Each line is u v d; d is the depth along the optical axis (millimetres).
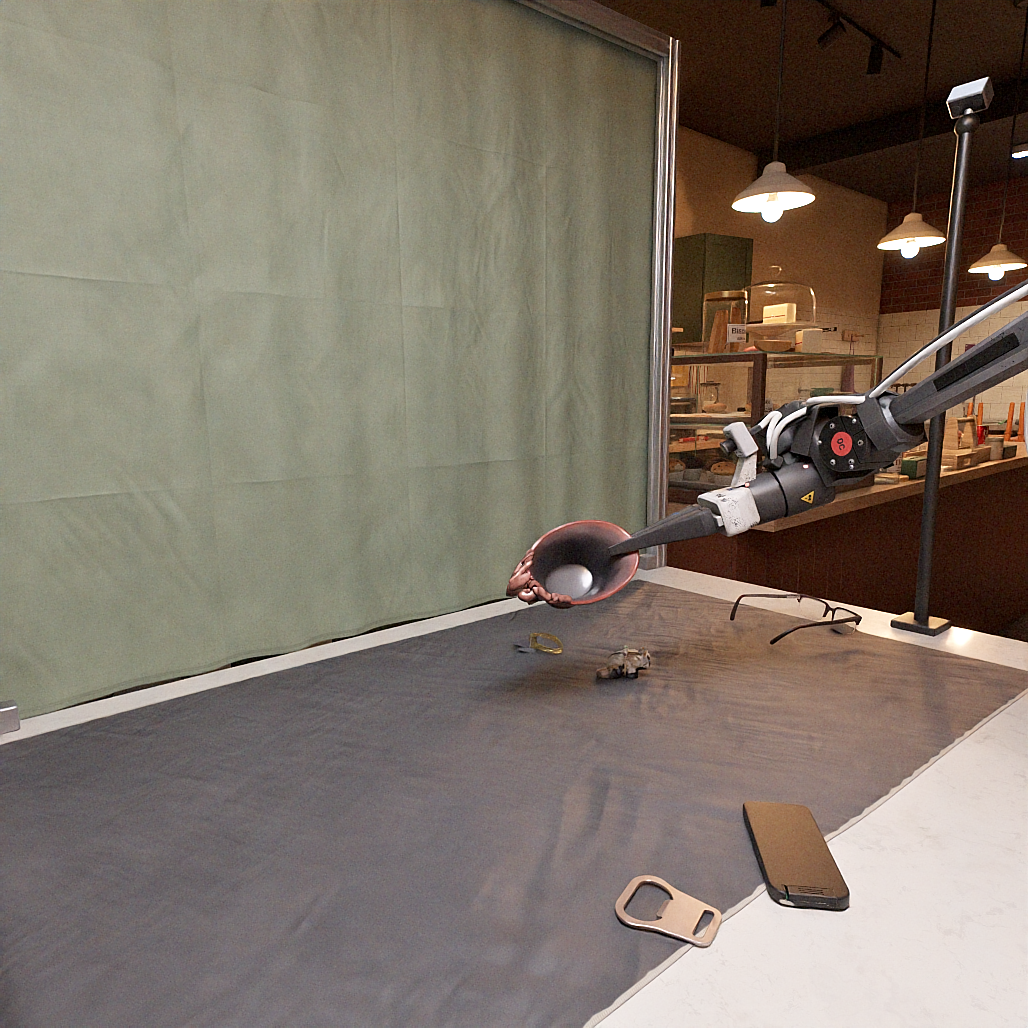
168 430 900
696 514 780
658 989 449
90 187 827
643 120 1367
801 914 511
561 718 809
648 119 1373
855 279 7144
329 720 812
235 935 497
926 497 1070
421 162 1078
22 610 824
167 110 867
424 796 658
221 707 852
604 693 874
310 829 612
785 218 6162
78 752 753
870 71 3990
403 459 1124
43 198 801
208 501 945
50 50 794
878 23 3786
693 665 959
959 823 616
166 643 934
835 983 454
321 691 891
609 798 651
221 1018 433
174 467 909
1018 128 5402
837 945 483
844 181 6598
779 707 832
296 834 606
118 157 838
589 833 600
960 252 1011
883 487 2441
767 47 3999
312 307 1002
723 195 5537
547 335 1282
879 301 7558
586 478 1381
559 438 1321
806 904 514
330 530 1058
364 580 1104
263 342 959
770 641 1025
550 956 473
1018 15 3773
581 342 1334
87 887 549
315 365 1015
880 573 2727
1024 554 4000
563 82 1233
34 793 679
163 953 483
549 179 1240
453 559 1195
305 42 955
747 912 512
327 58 978
